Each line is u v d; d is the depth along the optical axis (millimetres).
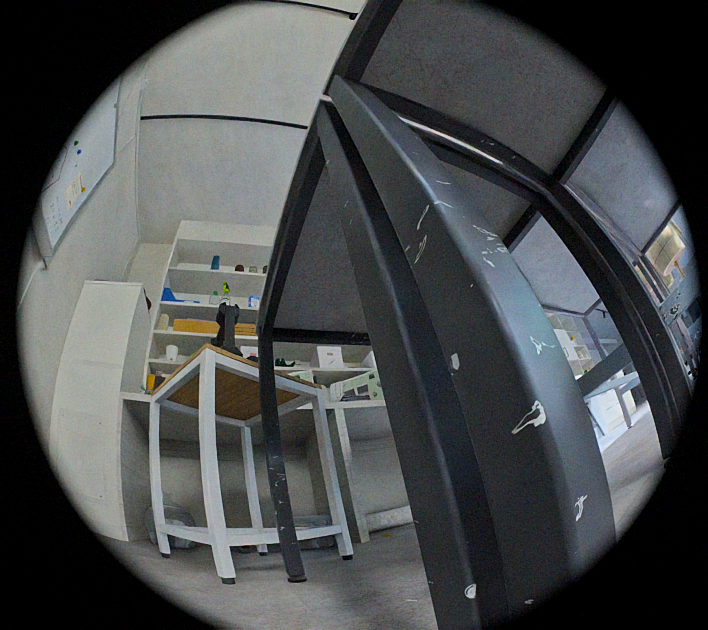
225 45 1286
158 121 1609
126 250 2088
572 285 1558
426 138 501
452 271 139
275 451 694
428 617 220
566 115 454
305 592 412
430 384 160
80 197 1030
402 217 182
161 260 2483
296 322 915
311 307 871
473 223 153
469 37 325
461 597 95
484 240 145
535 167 548
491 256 138
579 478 77
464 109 461
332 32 1398
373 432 2094
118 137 1297
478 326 121
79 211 1060
